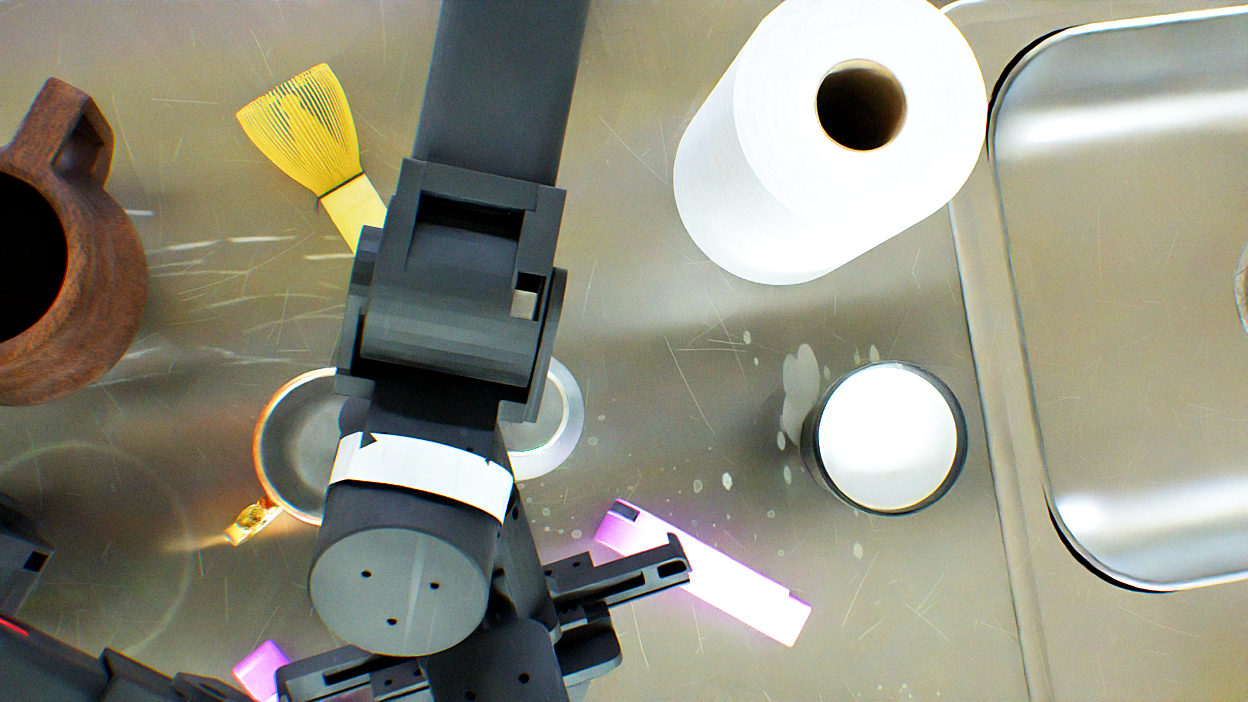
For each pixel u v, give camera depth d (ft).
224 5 3.776
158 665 3.643
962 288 3.955
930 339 3.938
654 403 3.837
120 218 3.443
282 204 3.758
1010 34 4.020
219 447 3.697
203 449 3.692
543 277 2.429
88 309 3.212
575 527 3.790
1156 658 3.945
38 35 3.715
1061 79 4.433
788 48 3.164
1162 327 4.672
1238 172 4.736
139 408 3.681
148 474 3.672
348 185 3.667
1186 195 4.711
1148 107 4.666
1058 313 4.629
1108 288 4.658
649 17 3.908
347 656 2.665
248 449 3.706
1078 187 4.666
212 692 2.605
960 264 3.954
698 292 3.871
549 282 2.324
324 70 3.648
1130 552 4.464
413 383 2.411
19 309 3.630
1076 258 4.650
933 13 3.209
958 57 3.209
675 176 3.849
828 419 3.595
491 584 2.557
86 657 2.542
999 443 3.929
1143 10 4.071
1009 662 3.902
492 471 2.340
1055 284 4.635
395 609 2.311
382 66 3.814
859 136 3.521
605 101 3.878
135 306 3.439
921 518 3.901
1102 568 3.948
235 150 3.754
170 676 3.645
